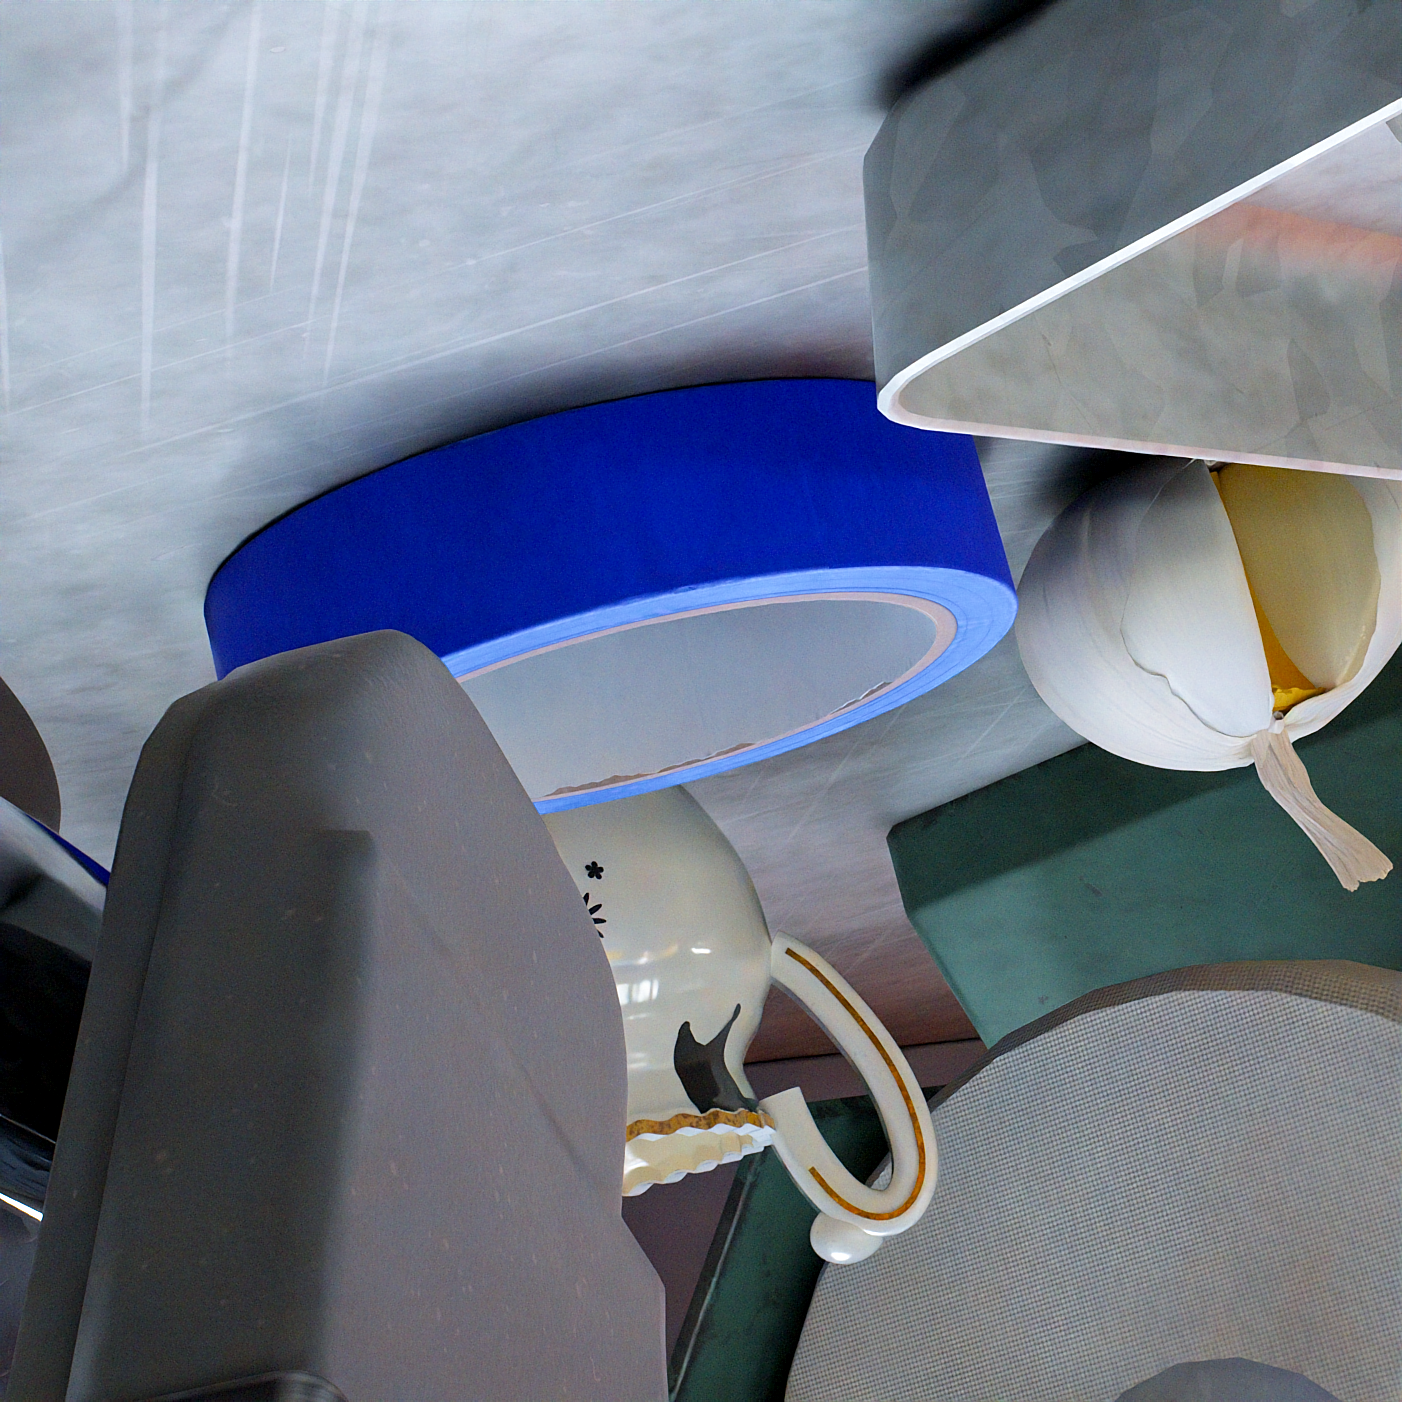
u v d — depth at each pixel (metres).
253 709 0.154
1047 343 0.340
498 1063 0.156
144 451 0.354
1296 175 0.361
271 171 0.297
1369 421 0.388
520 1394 0.147
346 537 0.379
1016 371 0.334
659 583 0.373
